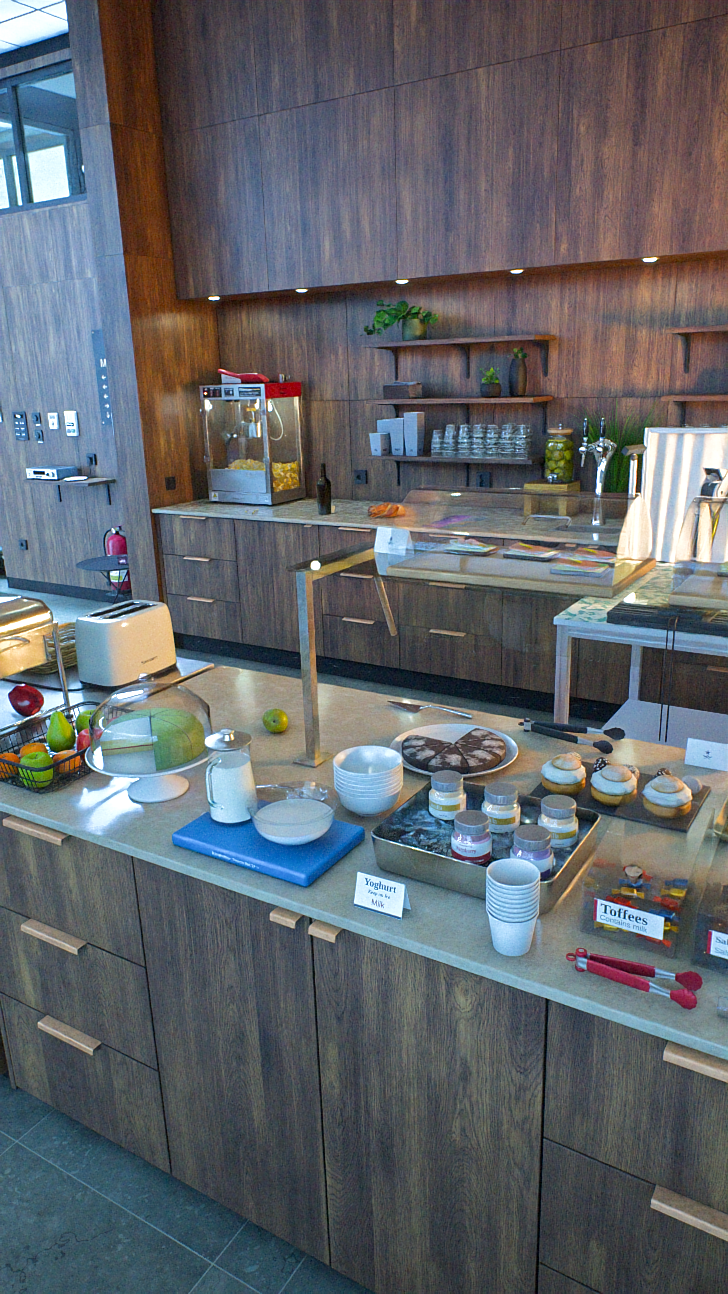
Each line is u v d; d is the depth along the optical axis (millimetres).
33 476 6845
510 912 1267
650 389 4567
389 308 5195
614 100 3969
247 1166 1737
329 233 4867
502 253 4410
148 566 5716
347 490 5687
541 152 4188
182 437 5729
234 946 1575
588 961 1246
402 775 1714
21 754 1962
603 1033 1217
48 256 6473
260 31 4755
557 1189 1337
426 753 1915
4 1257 1848
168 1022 1743
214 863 1569
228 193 5129
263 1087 1642
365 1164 1552
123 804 1797
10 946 1978
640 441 4472
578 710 4524
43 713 2193
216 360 5900
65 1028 1938
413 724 2148
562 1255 1369
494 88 4219
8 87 6268
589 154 4083
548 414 4878
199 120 5097
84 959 1837
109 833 1685
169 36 5050
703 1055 1137
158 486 5608
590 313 4619
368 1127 1521
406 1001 1394
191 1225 1904
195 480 5884
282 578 5213
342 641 5110
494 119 4257
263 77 4819
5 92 7021
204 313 5748
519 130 4212
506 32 4125
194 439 5825
